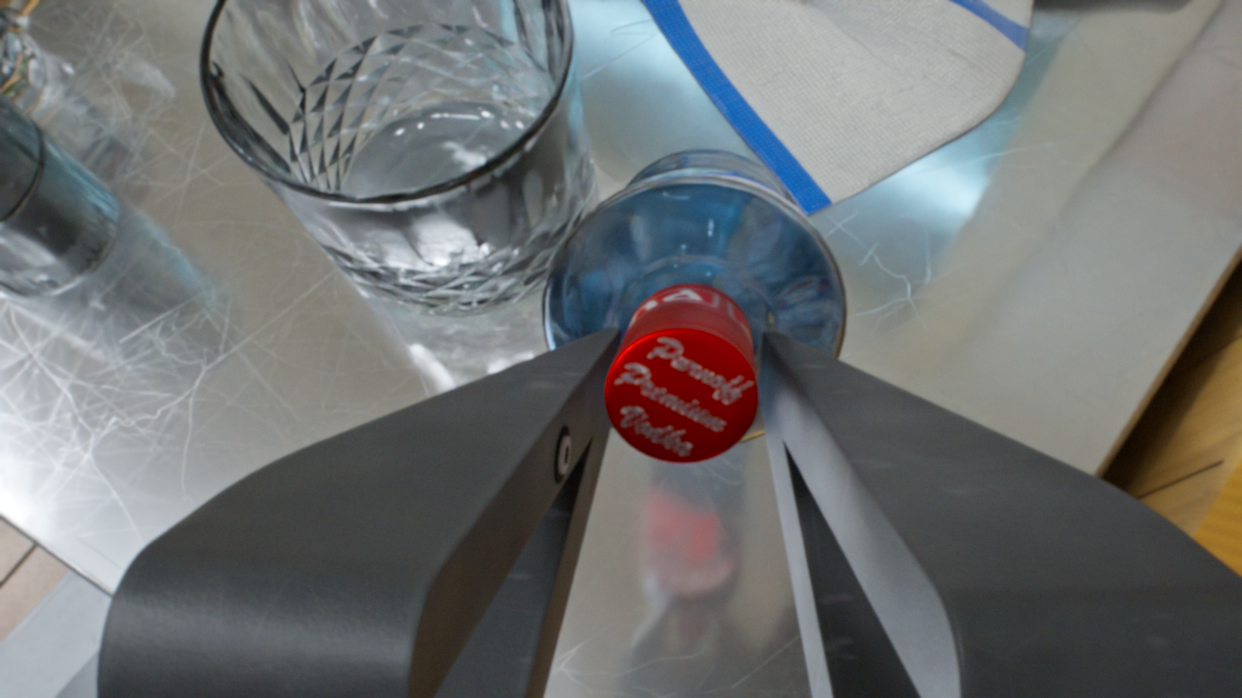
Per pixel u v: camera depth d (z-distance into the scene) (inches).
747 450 13.31
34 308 14.38
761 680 12.49
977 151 14.37
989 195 14.17
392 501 3.39
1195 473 11.80
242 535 3.11
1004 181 14.22
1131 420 13.20
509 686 4.28
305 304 14.20
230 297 14.28
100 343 14.18
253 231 14.55
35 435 13.84
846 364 4.98
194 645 2.85
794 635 12.63
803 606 4.76
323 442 3.85
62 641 41.55
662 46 15.09
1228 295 16.03
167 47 15.50
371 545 3.09
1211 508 10.93
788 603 12.74
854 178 14.27
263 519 3.22
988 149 14.37
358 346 13.98
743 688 12.48
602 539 13.07
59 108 15.29
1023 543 3.14
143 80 15.36
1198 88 14.48
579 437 4.82
